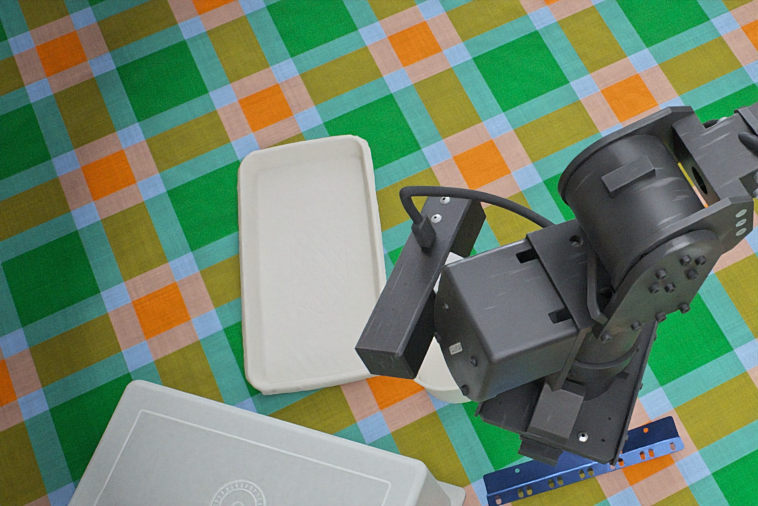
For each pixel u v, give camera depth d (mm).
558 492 983
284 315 1056
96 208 1110
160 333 1053
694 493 981
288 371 1033
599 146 529
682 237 512
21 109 1160
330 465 854
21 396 1029
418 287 629
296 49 1185
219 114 1153
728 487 982
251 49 1186
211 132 1144
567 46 1180
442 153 1129
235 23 1200
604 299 565
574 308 558
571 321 557
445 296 567
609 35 1185
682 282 548
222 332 1052
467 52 1180
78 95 1166
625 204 519
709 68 1166
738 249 1078
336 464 855
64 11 1211
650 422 1001
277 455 859
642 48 1178
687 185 533
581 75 1165
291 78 1170
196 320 1058
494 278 560
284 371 1033
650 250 513
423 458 998
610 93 1155
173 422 871
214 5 1211
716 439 1001
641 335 640
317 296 1064
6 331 1056
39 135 1146
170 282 1074
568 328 555
